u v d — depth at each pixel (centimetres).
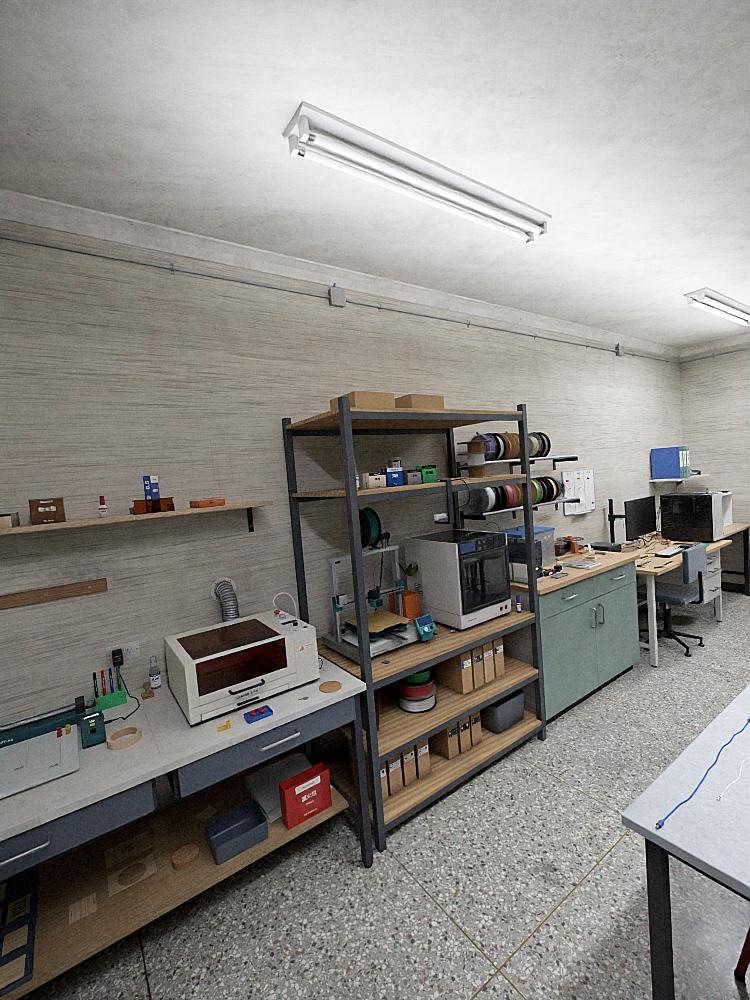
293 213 185.6
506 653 273.9
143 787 130.9
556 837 185.9
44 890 155.0
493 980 136.0
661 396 474.0
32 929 140.9
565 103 139.6
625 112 145.2
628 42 120.5
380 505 260.5
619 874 167.1
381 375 261.1
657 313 358.6
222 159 151.7
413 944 148.3
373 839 192.4
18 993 123.3
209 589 204.5
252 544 216.2
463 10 108.6
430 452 283.2
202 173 157.6
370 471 256.5
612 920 150.8
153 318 191.2
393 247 220.1
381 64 121.2
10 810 118.8
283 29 109.7
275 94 127.9
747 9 114.0
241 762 147.7
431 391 283.9
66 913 145.7
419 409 198.1
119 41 109.4
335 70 121.9
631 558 309.7
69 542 173.9
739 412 460.8
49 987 143.9
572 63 125.6
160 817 185.5
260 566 218.5
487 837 188.7
